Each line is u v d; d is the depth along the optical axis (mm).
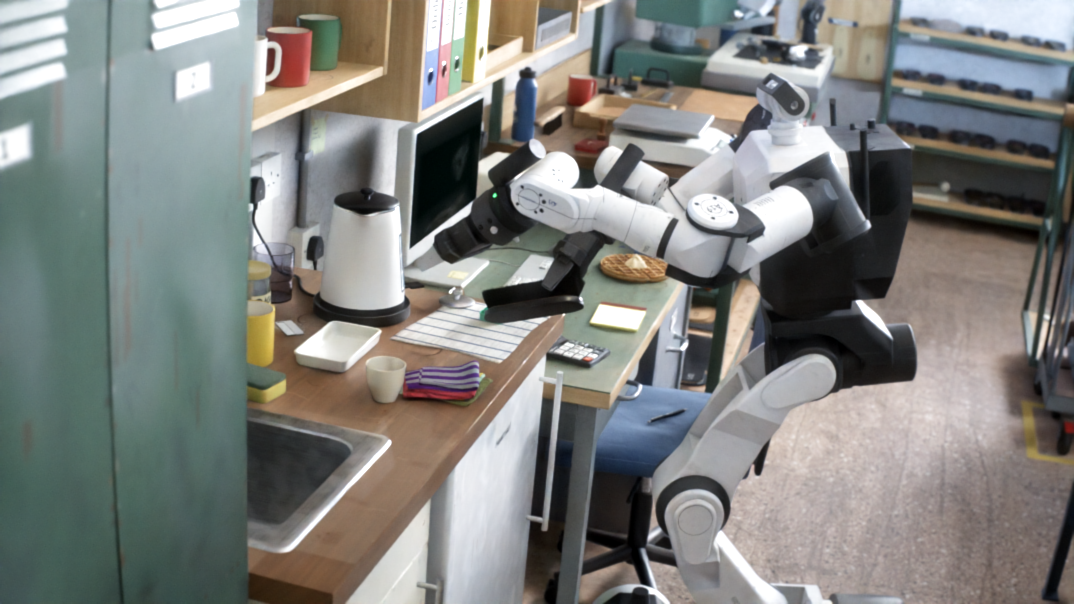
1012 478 4245
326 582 1738
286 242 2953
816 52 5478
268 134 2759
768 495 4046
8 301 1116
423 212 3198
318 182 3063
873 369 2589
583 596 3451
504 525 2615
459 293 2723
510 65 3312
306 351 2423
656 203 2506
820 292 2494
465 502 2316
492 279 3384
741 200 2527
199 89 1379
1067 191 4936
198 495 1533
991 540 3845
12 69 1055
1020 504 4073
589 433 2865
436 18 2749
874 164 2419
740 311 4940
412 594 2196
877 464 4291
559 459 3180
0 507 1145
